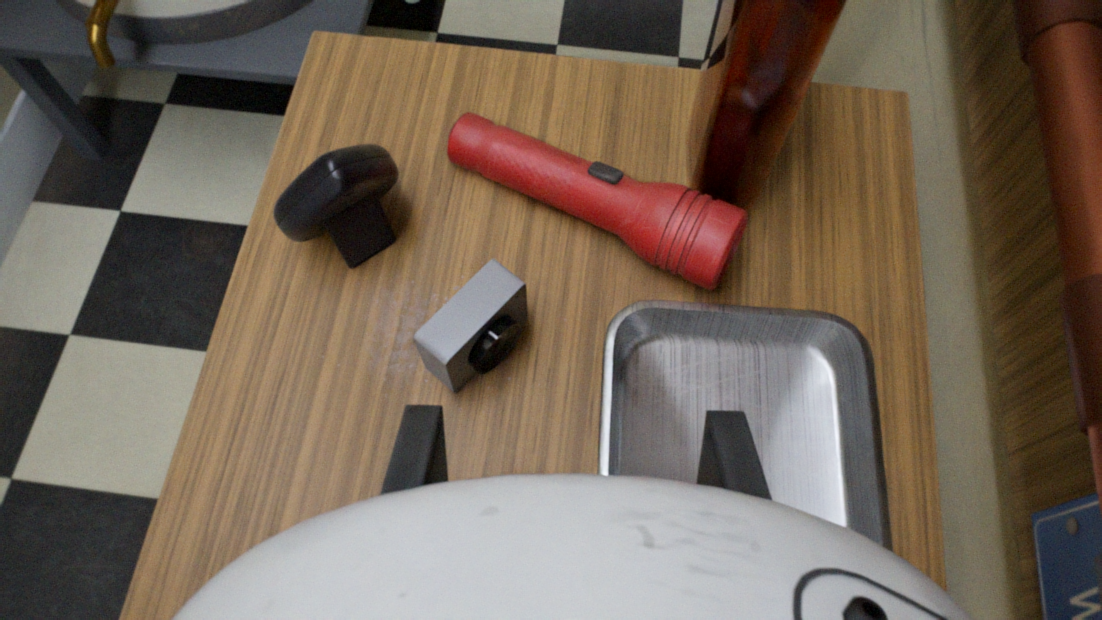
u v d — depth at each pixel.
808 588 0.051
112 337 1.268
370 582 0.051
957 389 0.408
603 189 0.405
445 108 0.468
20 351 1.257
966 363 0.402
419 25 1.548
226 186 1.389
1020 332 0.322
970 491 0.383
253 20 1.117
